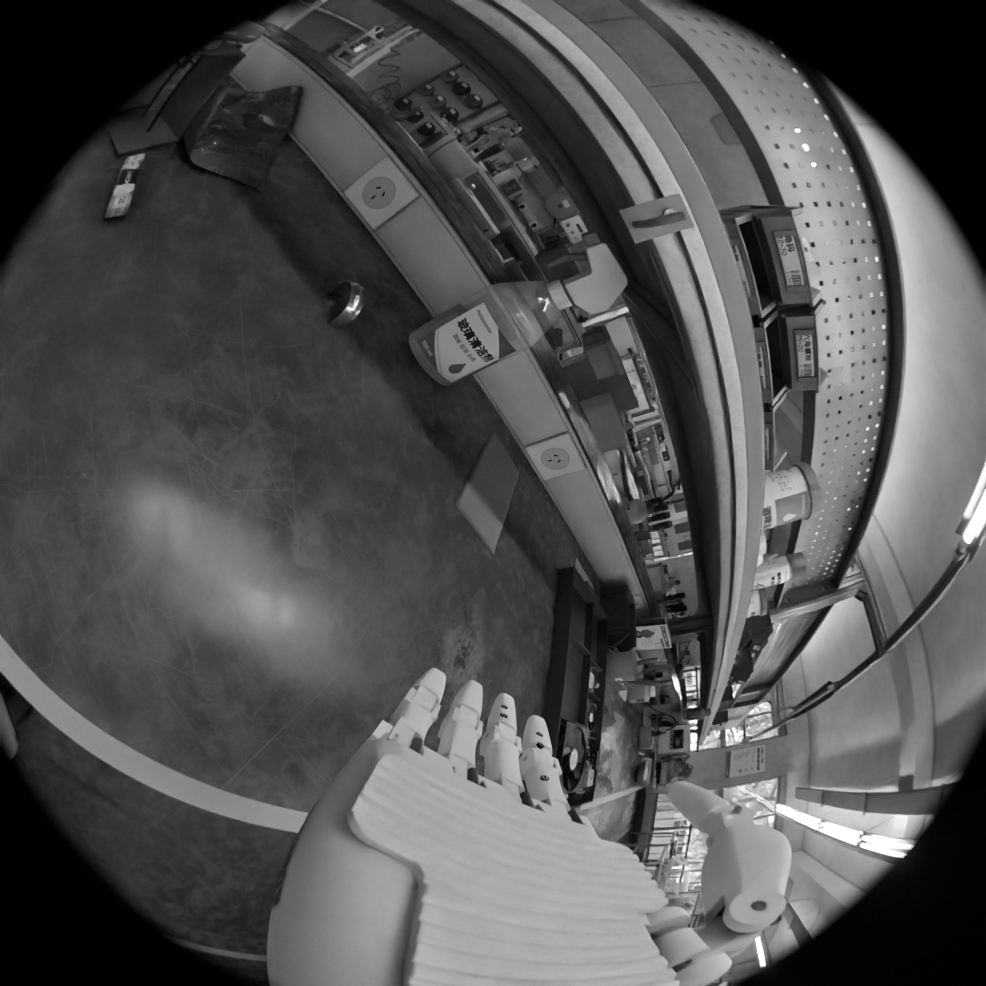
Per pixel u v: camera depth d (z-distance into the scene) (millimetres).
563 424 538
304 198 245
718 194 1643
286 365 223
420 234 348
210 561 151
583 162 330
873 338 295
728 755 3681
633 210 156
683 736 1153
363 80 886
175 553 132
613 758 682
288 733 155
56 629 52
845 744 1669
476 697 141
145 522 118
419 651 278
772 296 219
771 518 438
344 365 280
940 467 710
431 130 1619
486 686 343
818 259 264
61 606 59
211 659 133
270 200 202
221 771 106
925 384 696
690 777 3796
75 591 70
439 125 1306
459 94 1314
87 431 86
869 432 432
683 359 288
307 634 195
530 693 418
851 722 1714
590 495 641
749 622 773
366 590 249
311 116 187
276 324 217
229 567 161
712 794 69
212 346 166
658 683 671
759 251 195
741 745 3666
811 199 187
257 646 161
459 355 368
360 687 215
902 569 1275
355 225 323
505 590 430
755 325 235
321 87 145
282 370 220
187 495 145
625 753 792
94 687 62
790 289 189
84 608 73
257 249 196
